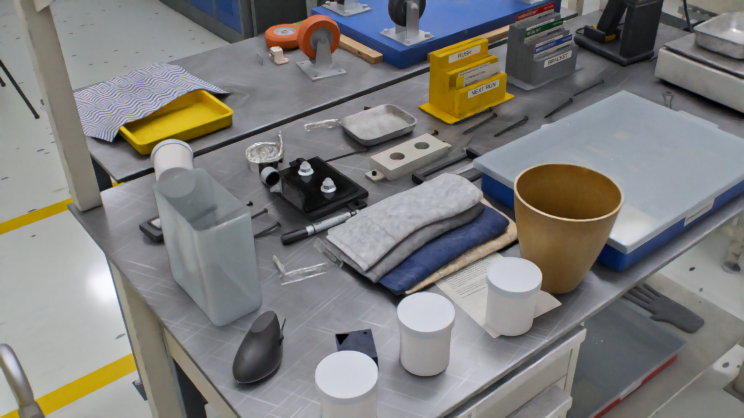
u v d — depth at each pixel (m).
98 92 1.665
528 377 1.055
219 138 1.498
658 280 2.193
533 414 1.166
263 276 1.149
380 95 1.642
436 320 0.943
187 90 1.671
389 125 1.529
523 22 1.656
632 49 1.727
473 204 1.177
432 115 1.562
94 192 1.290
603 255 1.150
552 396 1.194
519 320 1.019
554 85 1.671
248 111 1.590
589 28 1.823
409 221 1.139
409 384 0.969
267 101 1.626
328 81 1.703
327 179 1.299
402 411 0.934
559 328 1.048
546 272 1.068
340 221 1.247
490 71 1.566
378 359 1.005
